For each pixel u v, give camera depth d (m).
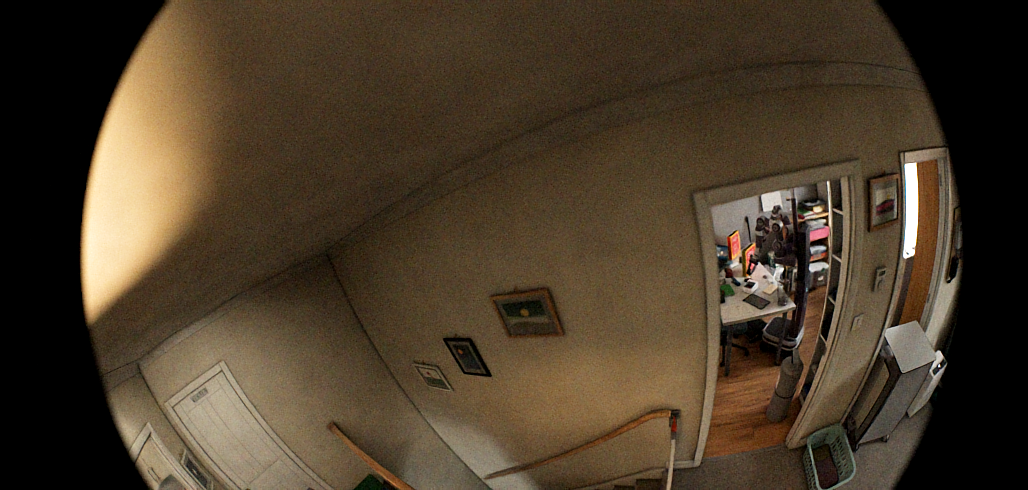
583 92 0.608
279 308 1.640
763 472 0.848
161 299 0.247
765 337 1.820
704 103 0.664
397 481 1.091
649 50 0.385
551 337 1.328
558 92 0.562
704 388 1.047
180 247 0.215
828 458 0.489
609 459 1.582
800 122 0.491
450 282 1.491
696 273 0.902
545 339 1.351
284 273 1.723
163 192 0.097
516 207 1.136
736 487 0.890
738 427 1.342
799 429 0.794
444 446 2.779
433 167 0.924
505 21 0.230
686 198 0.826
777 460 0.846
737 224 2.606
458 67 0.311
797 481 0.569
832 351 0.631
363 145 0.436
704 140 0.718
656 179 0.851
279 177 0.338
